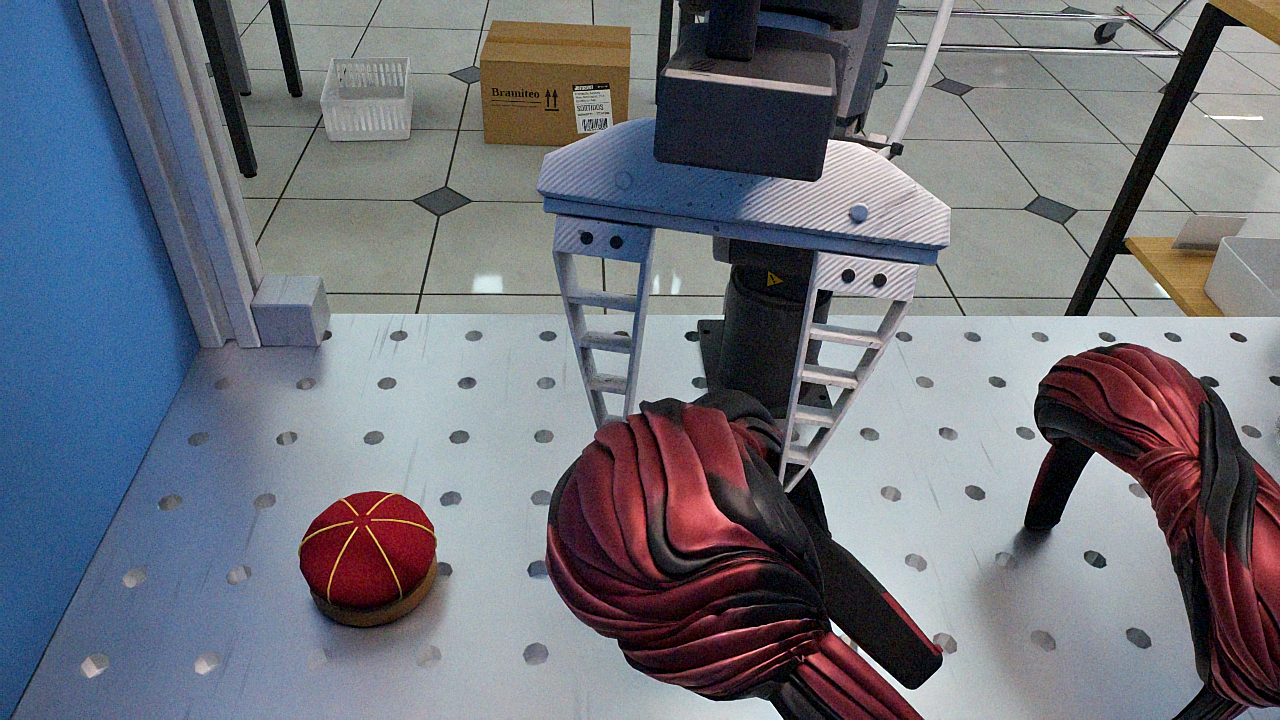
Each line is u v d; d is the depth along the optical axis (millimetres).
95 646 426
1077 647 453
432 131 2496
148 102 494
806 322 298
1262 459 567
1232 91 3030
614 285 1964
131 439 505
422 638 438
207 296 573
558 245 303
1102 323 673
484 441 544
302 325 592
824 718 210
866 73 498
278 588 456
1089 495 535
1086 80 3040
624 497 210
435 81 2761
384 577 424
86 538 459
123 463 496
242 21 3068
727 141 212
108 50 465
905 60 3099
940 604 469
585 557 214
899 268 288
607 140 291
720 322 641
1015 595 476
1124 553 502
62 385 437
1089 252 2173
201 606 446
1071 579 486
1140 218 2316
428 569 447
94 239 466
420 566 437
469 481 519
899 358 628
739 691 210
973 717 421
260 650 429
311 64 2814
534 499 519
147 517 487
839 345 636
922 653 335
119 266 492
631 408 324
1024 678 438
